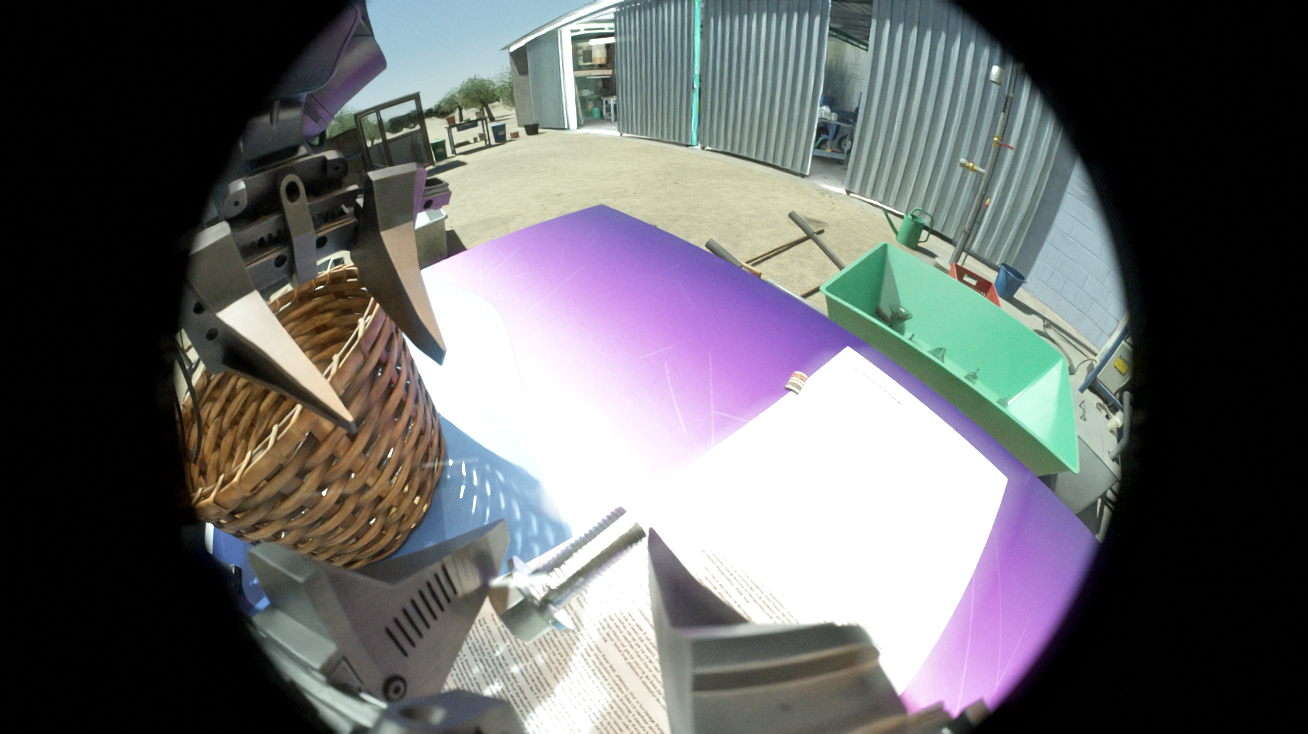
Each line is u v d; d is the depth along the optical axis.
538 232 0.627
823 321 0.424
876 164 3.092
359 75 0.093
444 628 0.071
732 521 0.250
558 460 0.289
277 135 0.062
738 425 0.314
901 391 0.338
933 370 0.668
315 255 0.092
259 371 0.075
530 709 0.150
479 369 0.366
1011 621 0.148
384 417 0.185
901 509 0.243
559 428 0.312
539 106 8.193
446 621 0.072
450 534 0.235
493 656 0.173
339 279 0.231
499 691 0.156
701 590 0.070
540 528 0.245
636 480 0.277
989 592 0.173
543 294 0.467
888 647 0.166
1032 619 0.140
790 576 0.216
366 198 0.098
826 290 0.834
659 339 0.397
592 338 0.399
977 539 0.209
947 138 2.272
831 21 4.933
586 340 0.397
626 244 0.572
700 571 0.223
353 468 0.159
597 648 0.184
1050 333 1.799
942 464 0.269
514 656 0.175
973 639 0.150
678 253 0.547
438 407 0.327
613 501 0.263
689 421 0.318
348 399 0.152
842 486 0.265
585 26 6.004
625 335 0.402
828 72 7.964
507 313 0.438
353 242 0.116
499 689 0.157
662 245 0.568
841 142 6.090
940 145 2.379
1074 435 0.452
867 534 0.232
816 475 0.274
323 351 0.264
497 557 0.103
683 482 0.275
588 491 0.269
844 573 0.213
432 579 0.071
